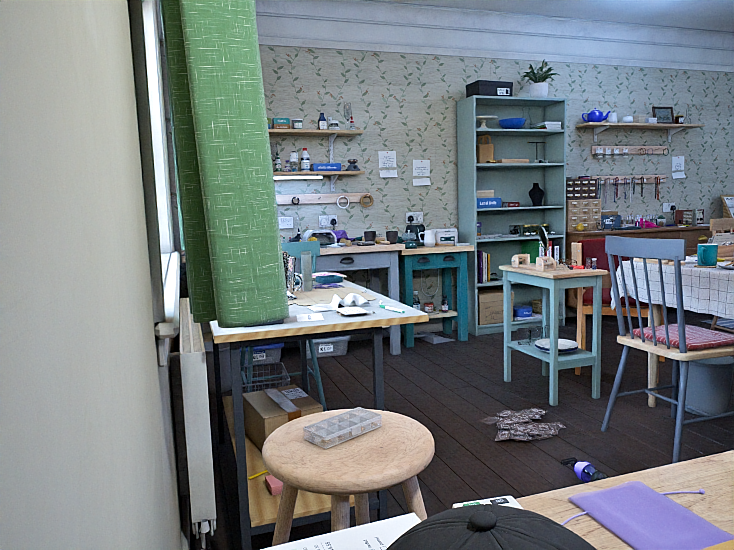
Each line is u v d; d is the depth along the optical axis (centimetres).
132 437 54.0
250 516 158.3
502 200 481.0
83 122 37.9
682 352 222.5
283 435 103.7
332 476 87.1
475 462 233.5
